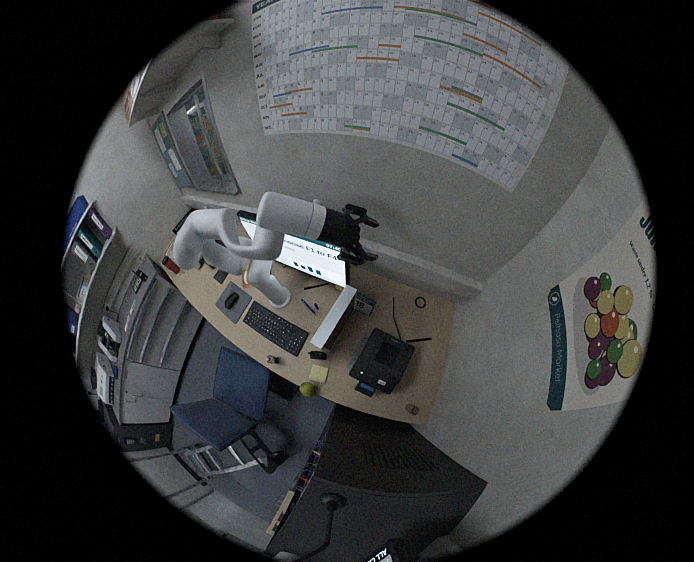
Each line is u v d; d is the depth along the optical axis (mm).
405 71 181
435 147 328
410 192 477
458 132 267
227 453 661
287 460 793
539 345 244
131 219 469
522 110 126
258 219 265
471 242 526
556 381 138
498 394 304
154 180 583
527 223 347
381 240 715
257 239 316
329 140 408
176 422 610
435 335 792
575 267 177
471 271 641
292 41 115
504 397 275
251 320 753
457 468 207
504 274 512
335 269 659
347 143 403
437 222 527
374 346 620
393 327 808
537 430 106
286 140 433
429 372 696
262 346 710
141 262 669
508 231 411
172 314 886
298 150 462
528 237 378
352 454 280
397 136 341
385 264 768
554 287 246
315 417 1075
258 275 572
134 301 502
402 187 473
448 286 719
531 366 240
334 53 162
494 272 581
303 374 668
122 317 395
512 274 461
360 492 134
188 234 274
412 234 620
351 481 161
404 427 616
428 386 660
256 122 374
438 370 700
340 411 641
